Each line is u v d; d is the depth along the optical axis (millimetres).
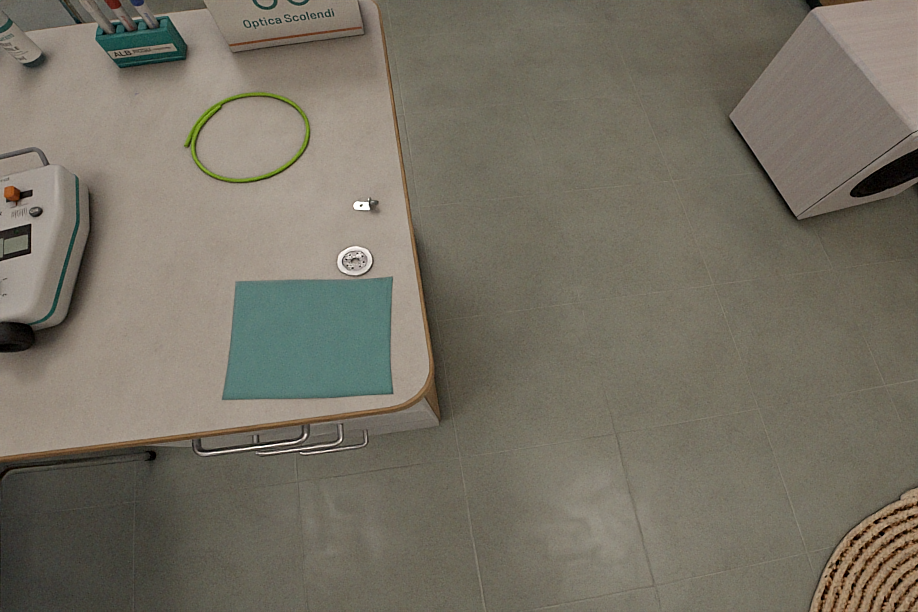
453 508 1125
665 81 1627
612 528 1119
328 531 1098
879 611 1056
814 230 1431
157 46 612
